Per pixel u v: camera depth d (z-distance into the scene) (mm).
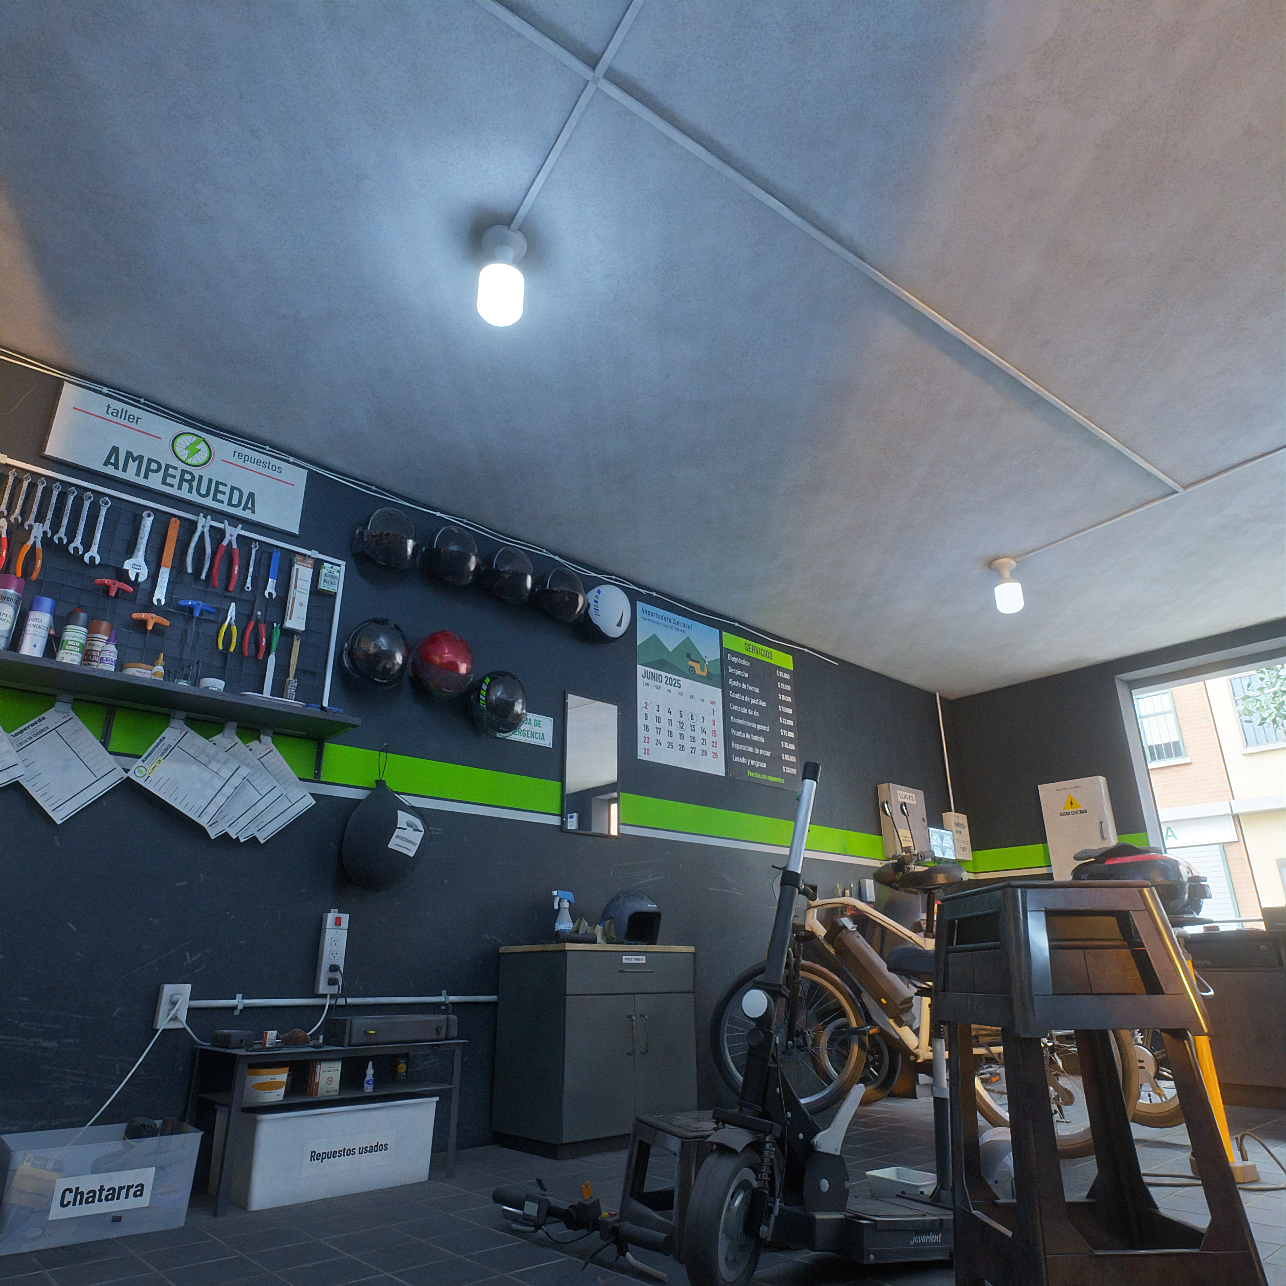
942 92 1959
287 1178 2290
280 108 1984
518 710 3421
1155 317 2635
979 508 3708
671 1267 1768
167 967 2561
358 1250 1893
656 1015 3175
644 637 4309
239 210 2246
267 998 2719
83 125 2020
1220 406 3051
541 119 2014
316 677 3098
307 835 2939
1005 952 1374
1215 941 4255
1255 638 4967
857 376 2885
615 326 2656
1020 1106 1294
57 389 2790
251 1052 2313
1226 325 2670
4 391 2685
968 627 4978
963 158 2117
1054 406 3045
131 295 2522
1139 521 3824
